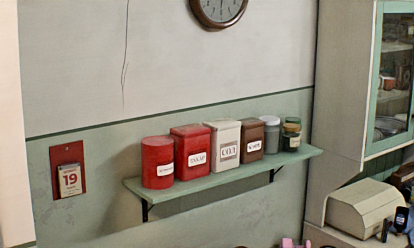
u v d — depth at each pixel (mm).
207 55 1967
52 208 1717
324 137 2359
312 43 2303
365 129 2177
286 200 2441
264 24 2104
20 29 1515
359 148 2209
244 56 2078
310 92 2368
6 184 945
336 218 2438
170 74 1886
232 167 1977
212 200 2151
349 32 2151
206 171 1903
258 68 2139
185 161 1833
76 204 1772
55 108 1647
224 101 2069
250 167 1992
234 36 2024
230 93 2078
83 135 1730
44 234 1720
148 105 1860
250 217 2316
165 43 1843
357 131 2204
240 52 2061
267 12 2099
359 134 2198
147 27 1783
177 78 1909
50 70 1606
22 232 986
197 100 1987
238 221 2276
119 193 1870
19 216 975
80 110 1703
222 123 1926
